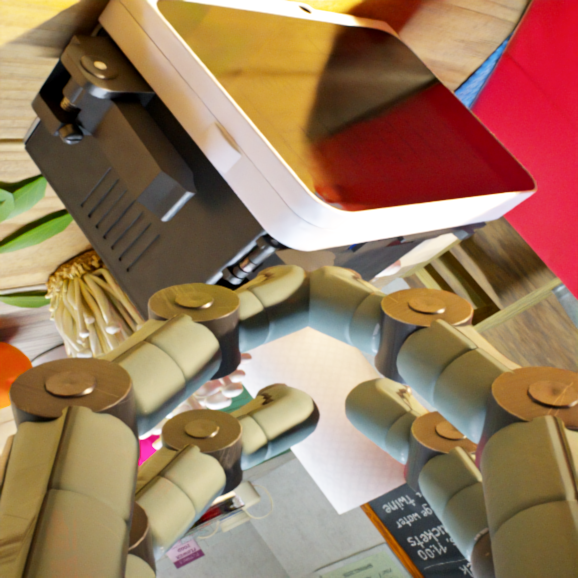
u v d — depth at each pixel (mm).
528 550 94
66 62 253
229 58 260
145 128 256
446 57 436
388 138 284
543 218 508
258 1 301
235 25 278
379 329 148
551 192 483
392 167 271
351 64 309
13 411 117
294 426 175
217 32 267
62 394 117
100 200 297
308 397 181
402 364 141
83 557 90
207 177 258
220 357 143
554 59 411
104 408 115
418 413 173
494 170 316
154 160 248
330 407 794
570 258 506
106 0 267
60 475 100
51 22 264
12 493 102
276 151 238
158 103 265
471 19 407
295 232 241
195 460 157
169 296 149
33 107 270
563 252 510
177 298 147
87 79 249
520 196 319
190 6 269
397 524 3398
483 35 432
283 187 237
